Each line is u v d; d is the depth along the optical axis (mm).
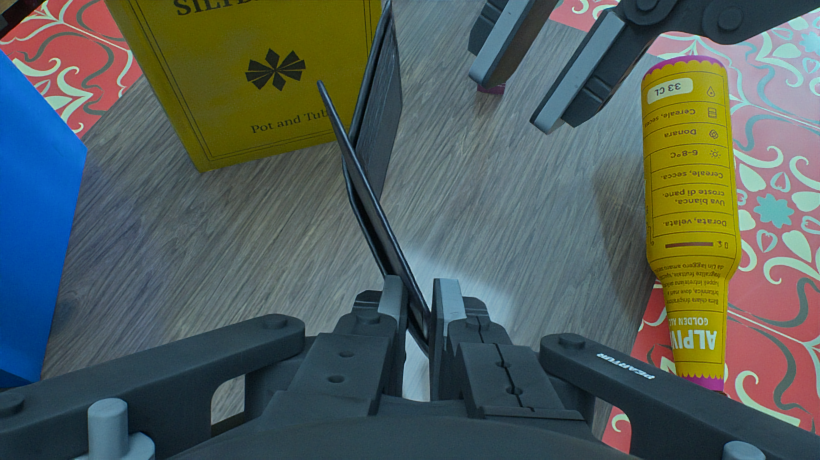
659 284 409
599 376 105
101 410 83
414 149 462
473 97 487
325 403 73
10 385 372
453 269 413
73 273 412
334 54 388
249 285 407
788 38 519
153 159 457
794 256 419
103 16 532
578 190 444
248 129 425
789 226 430
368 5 362
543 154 460
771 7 134
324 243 423
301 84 402
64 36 520
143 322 395
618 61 159
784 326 394
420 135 468
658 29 151
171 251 420
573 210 436
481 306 155
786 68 503
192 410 99
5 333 347
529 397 83
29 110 391
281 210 436
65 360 383
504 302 402
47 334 388
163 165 455
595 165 455
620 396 102
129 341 389
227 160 448
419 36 520
